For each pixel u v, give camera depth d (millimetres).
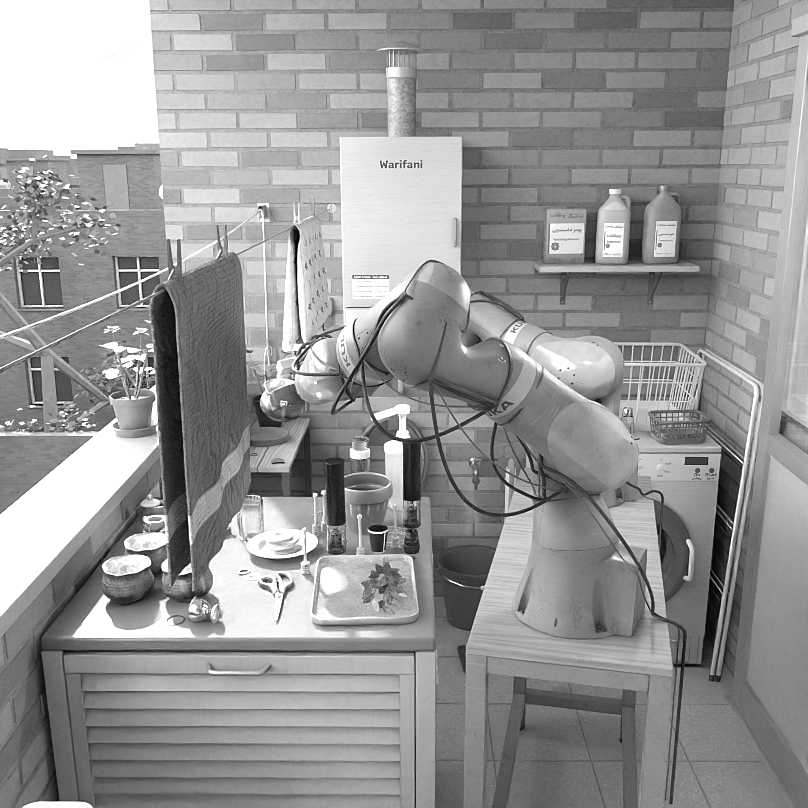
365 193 3070
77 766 1824
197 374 1239
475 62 3239
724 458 3278
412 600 1888
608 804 2556
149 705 1789
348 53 3238
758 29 2951
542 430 1612
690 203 3363
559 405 1609
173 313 1233
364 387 1612
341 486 2078
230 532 2248
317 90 3272
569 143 3311
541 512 1763
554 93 3263
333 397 1874
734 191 3173
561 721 2938
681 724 2920
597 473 1624
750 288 3028
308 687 1776
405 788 1830
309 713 1800
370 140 3025
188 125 3306
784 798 2575
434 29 3214
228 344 1440
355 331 1671
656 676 1625
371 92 3272
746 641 2907
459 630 3517
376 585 1818
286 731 1811
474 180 3347
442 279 1522
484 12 3198
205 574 1884
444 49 3231
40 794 1800
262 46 3233
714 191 3348
